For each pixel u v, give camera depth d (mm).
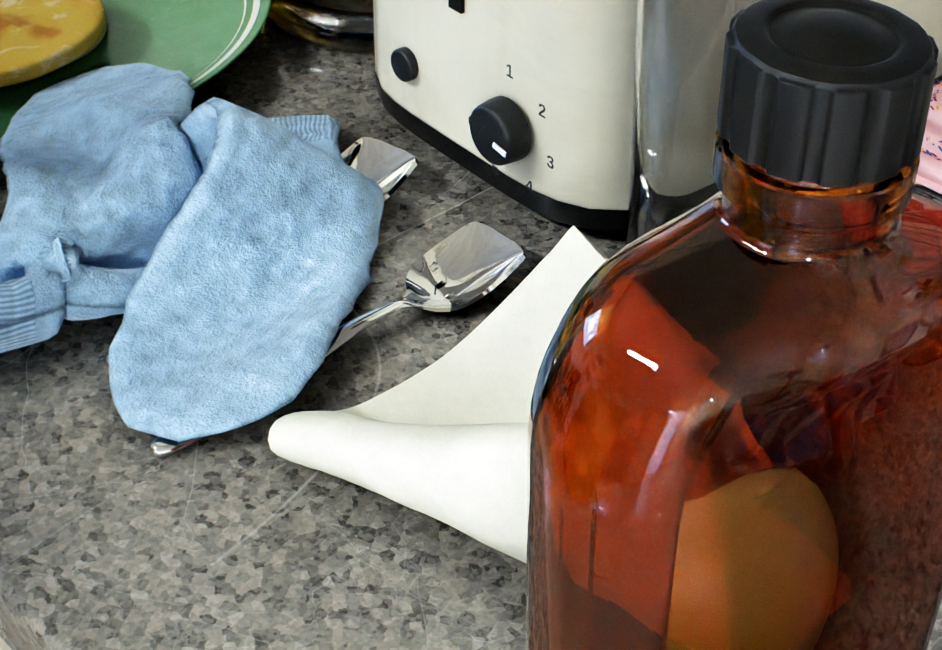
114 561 405
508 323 467
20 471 429
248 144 482
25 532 410
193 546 411
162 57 611
